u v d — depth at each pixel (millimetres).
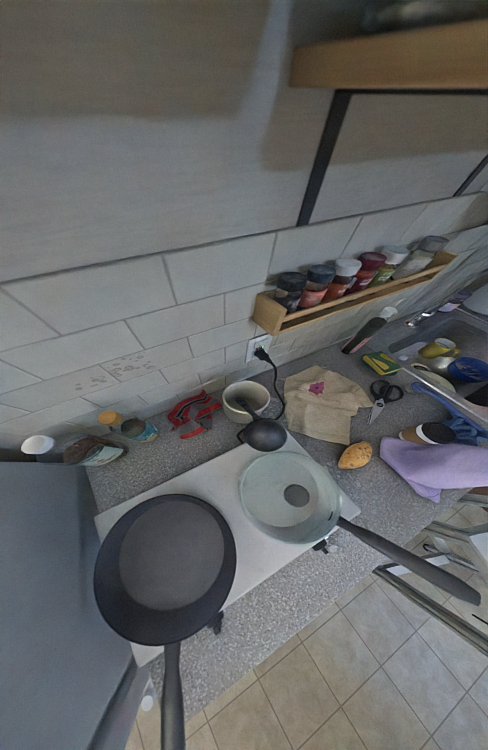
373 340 795
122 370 364
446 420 583
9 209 151
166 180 175
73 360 295
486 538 526
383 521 459
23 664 252
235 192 206
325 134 194
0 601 268
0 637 248
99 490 490
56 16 103
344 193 260
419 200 330
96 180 157
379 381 675
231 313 360
